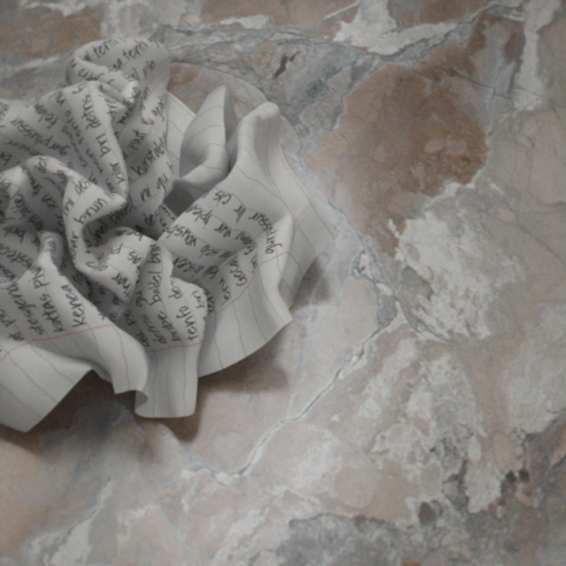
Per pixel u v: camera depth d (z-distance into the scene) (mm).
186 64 466
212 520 379
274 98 459
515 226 432
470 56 470
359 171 443
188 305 384
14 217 379
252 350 391
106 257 373
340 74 465
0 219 379
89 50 427
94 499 382
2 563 371
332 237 407
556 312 416
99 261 375
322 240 410
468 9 482
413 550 375
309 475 387
